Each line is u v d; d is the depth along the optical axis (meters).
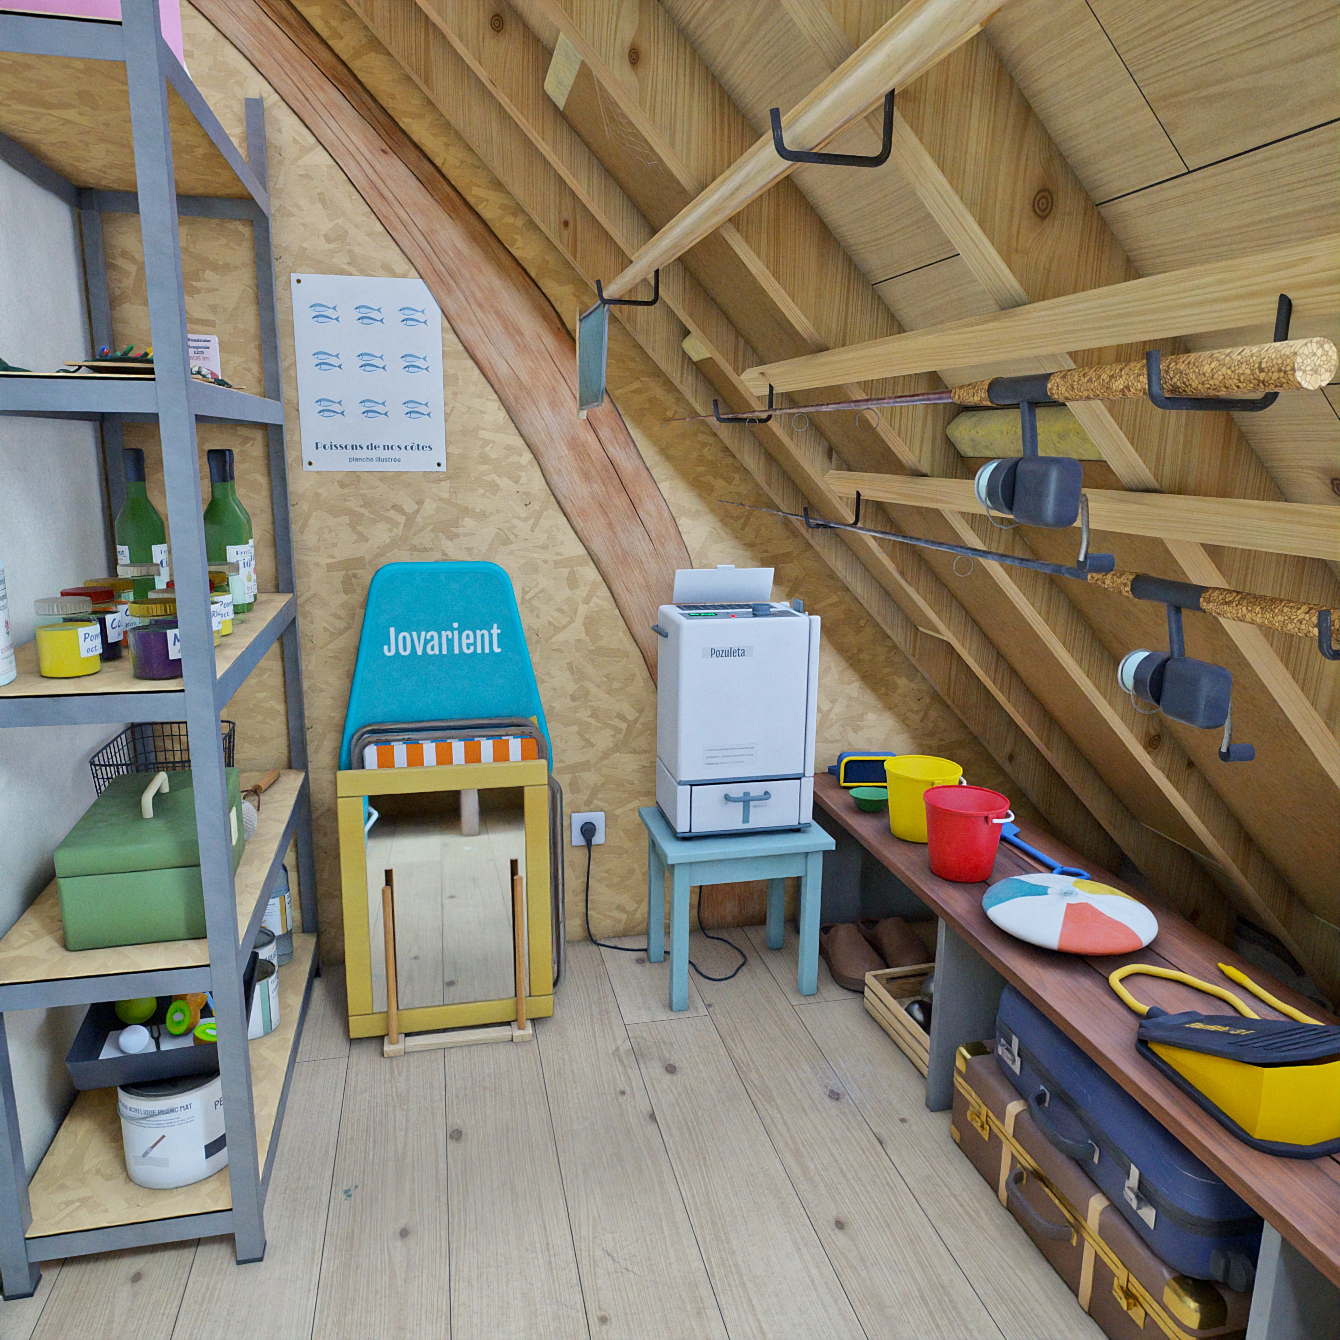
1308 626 0.753
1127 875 2.778
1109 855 2.792
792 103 1.211
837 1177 1.762
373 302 2.169
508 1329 1.452
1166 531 1.012
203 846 1.416
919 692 2.656
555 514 2.350
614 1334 1.446
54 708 1.339
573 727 2.467
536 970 2.183
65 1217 1.516
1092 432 1.034
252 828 1.895
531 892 2.159
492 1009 2.172
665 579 2.432
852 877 2.641
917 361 1.162
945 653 2.551
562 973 2.285
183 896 1.501
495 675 2.283
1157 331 0.787
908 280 1.319
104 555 2.104
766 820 2.259
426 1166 1.777
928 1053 2.028
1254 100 0.724
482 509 2.311
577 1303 1.497
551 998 2.199
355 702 2.227
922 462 1.483
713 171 1.333
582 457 2.327
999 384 0.858
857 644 2.588
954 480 1.398
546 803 2.141
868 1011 2.268
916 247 1.240
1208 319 0.732
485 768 2.103
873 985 2.238
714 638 2.143
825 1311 1.489
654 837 2.282
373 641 2.208
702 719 2.175
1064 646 1.600
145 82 1.213
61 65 1.327
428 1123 1.889
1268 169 0.759
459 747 2.194
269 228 2.049
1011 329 0.951
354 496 2.244
